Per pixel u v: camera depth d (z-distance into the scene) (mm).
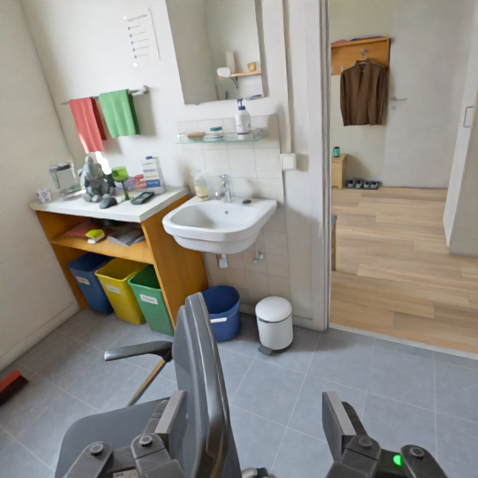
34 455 1320
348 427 131
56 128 1987
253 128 1414
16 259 1849
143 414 940
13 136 1756
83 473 104
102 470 107
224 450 475
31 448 1351
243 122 1311
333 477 97
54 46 1721
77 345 1941
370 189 3749
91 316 2194
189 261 1843
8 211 1780
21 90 1760
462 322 1729
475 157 1975
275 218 1592
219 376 566
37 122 1871
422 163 3479
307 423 1337
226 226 1599
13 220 1811
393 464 113
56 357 1864
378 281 2166
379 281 2164
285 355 1691
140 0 1366
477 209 2111
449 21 2785
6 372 1788
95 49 1604
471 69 2007
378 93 3292
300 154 1381
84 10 1520
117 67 1597
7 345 1839
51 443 1367
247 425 1362
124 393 1583
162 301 1764
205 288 2036
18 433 1423
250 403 1458
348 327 1813
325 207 1447
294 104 1289
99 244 1847
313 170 1374
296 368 1606
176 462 105
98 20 1512
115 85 1658
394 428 1265
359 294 2068
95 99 1770
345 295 2077
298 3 1107
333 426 139
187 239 1407
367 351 1644
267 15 1172
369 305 1960
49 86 1893
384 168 3680
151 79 1540
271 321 1604
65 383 1677
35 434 1413
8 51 1664
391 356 1594
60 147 2028
